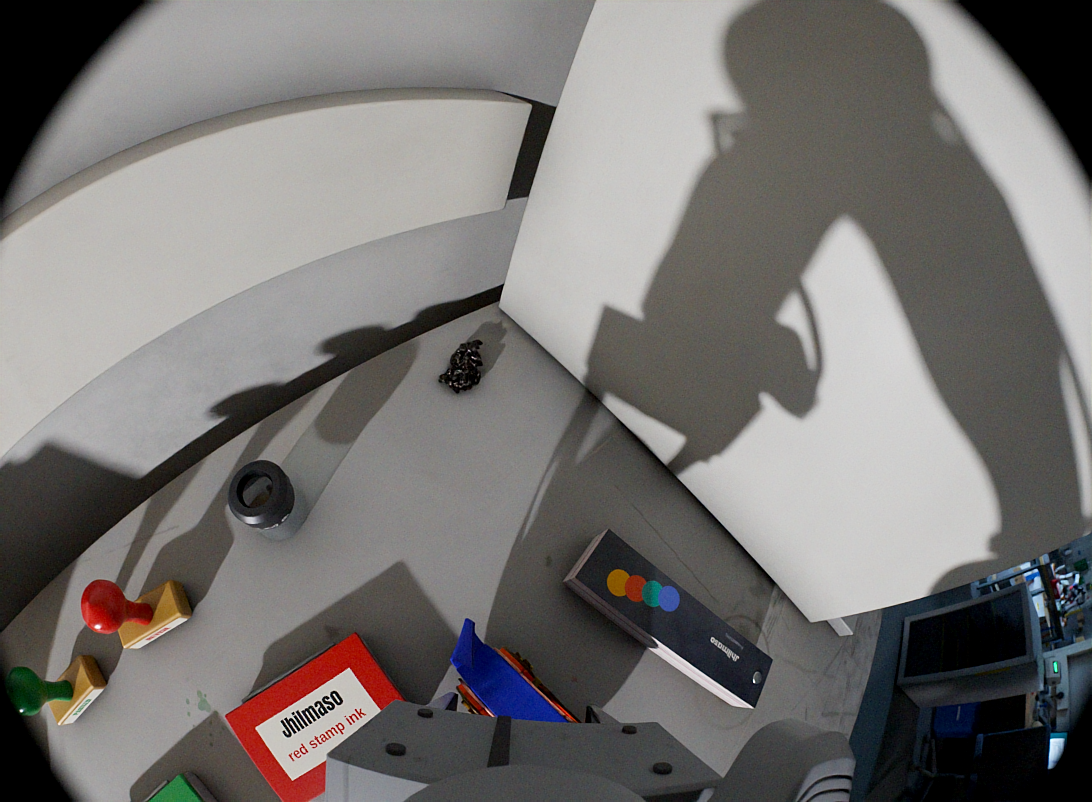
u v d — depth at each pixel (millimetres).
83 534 161
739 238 187
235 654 163
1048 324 72
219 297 152
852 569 239
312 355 305
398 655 203
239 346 229
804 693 263
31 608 86
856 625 324
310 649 185
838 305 166
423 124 166
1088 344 54
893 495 189
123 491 191
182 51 56
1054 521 92
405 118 155
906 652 1331
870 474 197
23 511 95
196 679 142
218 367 223
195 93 79
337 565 219
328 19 95
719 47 118
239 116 100
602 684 231
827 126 113
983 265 91
